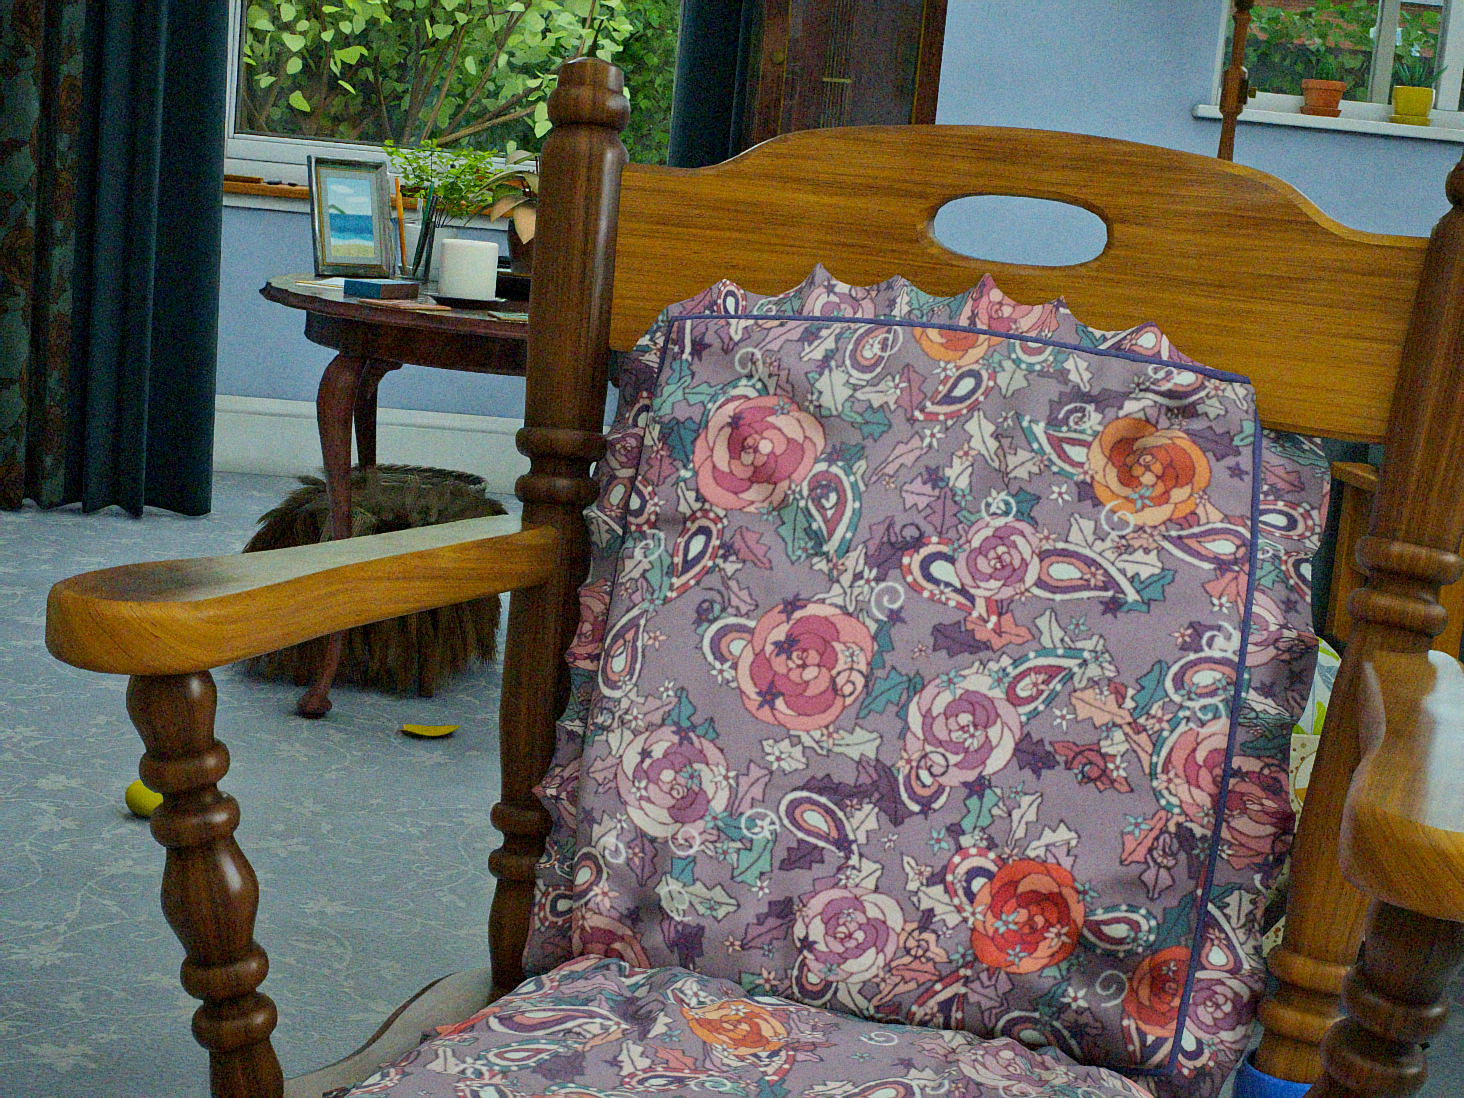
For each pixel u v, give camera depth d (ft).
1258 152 17.643
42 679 11.972
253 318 19.464
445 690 12.544
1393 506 3.595
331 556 3.560
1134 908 3.608
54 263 16.471
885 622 3.756
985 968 3.612
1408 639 3.585
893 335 3.904
